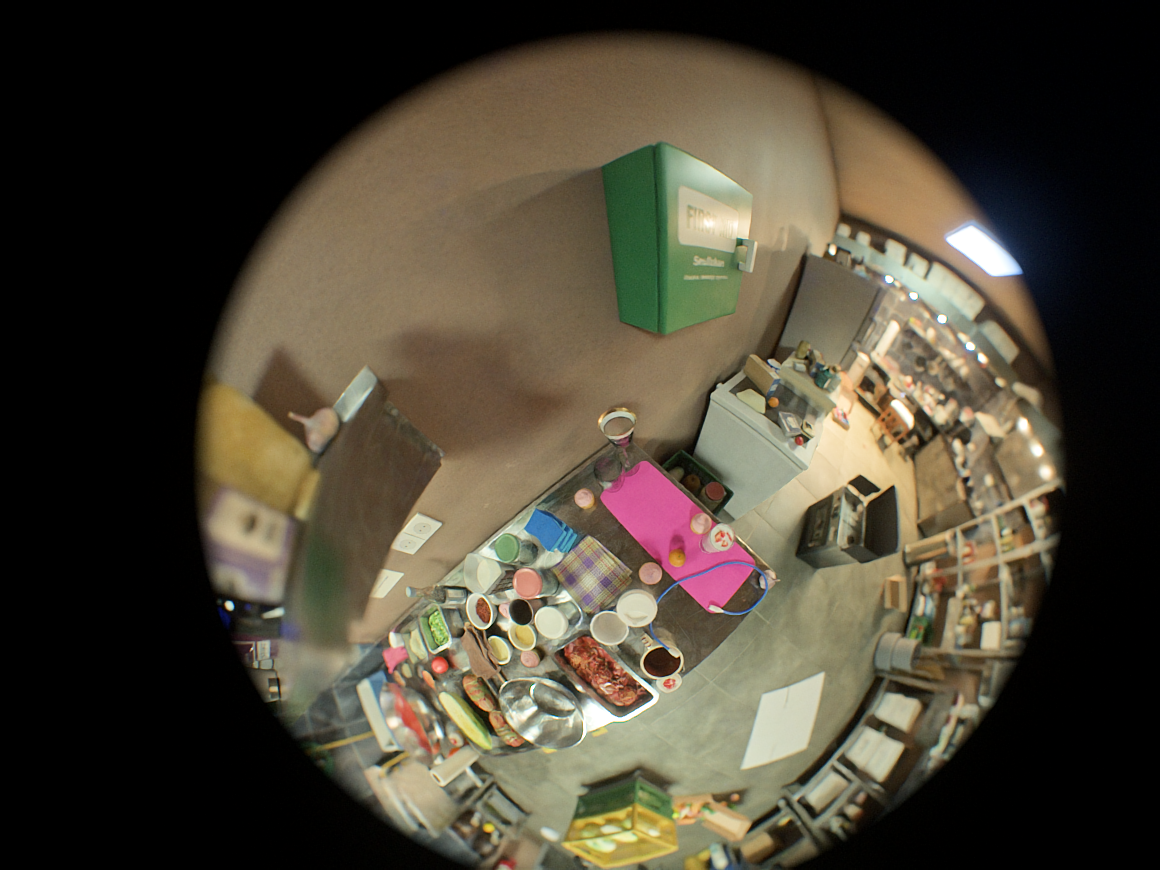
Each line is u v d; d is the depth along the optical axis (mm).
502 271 170
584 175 92
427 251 73
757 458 870
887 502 609
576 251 211
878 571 816
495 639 365
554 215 138
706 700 677
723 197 121
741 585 455
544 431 465
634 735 544
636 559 529
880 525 612
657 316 305
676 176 80
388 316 90
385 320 90
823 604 876
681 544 537
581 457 642
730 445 983
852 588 849
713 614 424
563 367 384
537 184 80
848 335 750
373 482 101
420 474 201
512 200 86
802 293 846
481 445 355
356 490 74
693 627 412
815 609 877
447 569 458
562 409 461
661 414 818
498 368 285
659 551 532
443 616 335
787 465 729
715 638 385
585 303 306
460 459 331
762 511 1380
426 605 396
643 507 604
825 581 972
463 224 77
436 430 256
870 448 1536
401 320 110
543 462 532
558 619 348
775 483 849
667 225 150
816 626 796
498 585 357
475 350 232
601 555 531
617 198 136
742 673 753
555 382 396
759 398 817
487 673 288
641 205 134
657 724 597
